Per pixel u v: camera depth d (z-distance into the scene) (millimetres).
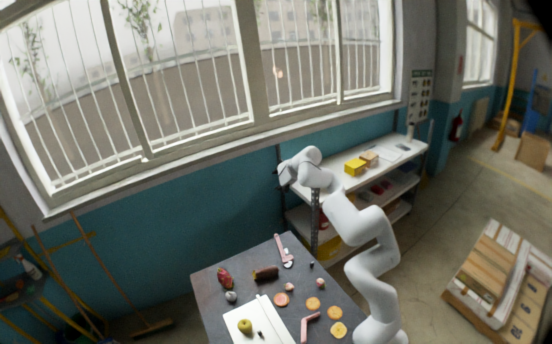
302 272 1104
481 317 1014
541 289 873
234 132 1552
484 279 1076
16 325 960
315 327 839
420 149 1786
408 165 1992
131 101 1155
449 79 2100
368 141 2067
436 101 2413
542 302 785
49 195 1099
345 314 861
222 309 978
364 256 539
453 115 2394
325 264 1866
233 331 864
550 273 846
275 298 985
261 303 936
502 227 1491
